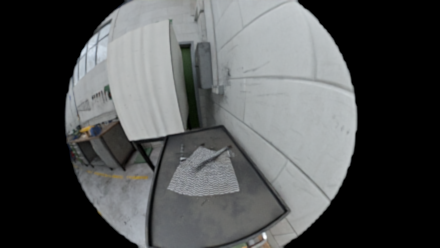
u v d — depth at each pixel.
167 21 0.362
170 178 0.321
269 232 0.194
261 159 0.354
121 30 0.660
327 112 0.093
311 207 0.075
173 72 0.550
